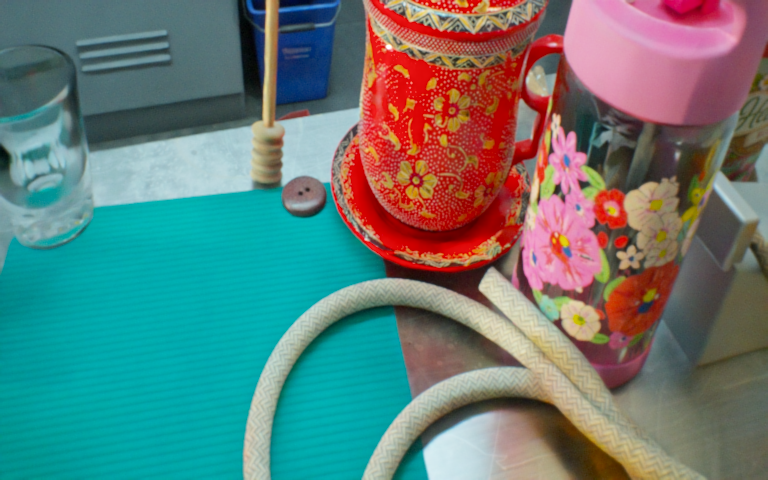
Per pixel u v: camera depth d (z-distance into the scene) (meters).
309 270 0.357
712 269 0.310
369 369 0.318
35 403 0.301
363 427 0.299
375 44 0.321
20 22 1.614
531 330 0.303
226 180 0.404
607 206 0.263
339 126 0.443
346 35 2.281
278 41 1.879
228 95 1.902
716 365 0.332
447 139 0.321
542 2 0.305
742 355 0.337
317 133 0.437
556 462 0.295
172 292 0.344
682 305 0.333
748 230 0.289
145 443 0.291
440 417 0.307
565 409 0.292
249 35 2.254
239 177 0.406
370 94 0.339
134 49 1.727
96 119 1.824
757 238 0.300
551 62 2.219
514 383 0.309
